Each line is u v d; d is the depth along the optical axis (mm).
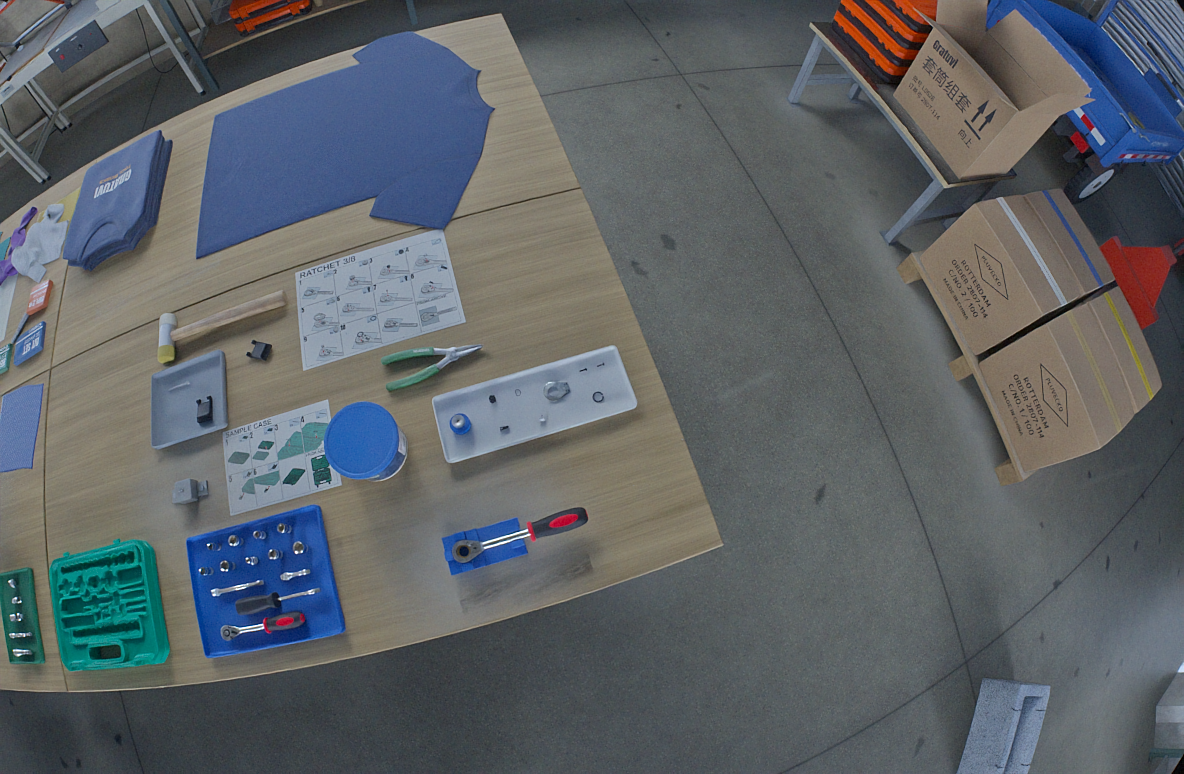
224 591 641
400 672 1310
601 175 1944
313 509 701
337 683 1287
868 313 1751
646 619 1381
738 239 1848
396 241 871
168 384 765
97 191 876
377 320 815
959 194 2014
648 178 1944
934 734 1217
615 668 1331
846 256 1840
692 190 1928
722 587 1414
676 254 1815
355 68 1053
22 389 754
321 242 871
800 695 1294
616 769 1224
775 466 1545
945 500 1502
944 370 1676
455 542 676
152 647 591
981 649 1311
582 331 814
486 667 1325
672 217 1876
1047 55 1117
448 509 711
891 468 1543
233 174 934
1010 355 1389
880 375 1663
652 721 1276
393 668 1313
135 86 2305
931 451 1565
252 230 878
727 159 1998
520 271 851
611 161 1972
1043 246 1321
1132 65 1591
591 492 724
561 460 740
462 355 786
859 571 1425
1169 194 2340
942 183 1462
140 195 859
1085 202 2115
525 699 1295
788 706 1283
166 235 885
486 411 761
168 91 2244
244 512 697
